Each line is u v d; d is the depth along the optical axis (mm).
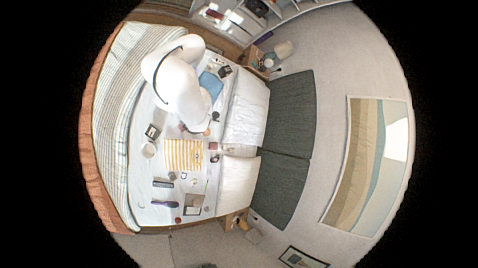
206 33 854
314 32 530
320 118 616
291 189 663
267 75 1047
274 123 896
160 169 420
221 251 674
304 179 601
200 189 613
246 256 639
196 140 556
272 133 903
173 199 464
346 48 321
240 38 1116
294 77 743
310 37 590
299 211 608
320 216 450
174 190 477
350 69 358
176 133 489
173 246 467
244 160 773
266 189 858
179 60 102
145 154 319
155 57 80
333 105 527
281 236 640
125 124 223
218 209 643
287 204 654
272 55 863
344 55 363
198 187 602
